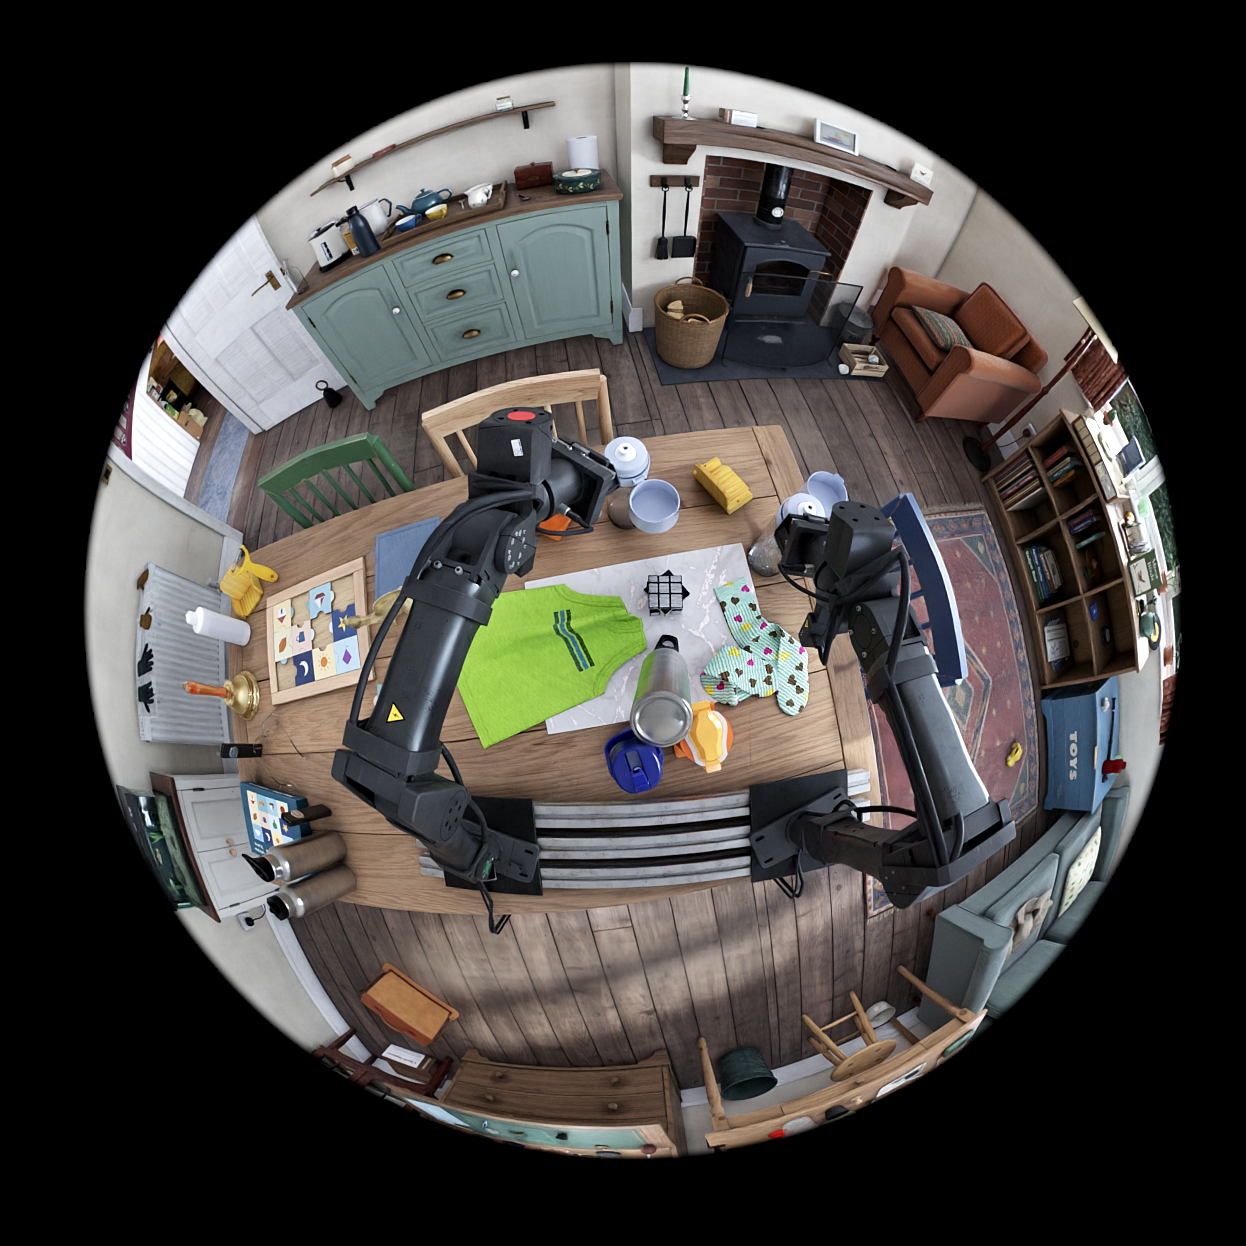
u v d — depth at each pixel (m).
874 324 1.694
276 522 1.646
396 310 1.233
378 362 1.502
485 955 1.221
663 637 0.743
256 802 0.622
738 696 0.724
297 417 1.809
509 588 0.774
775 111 0.530
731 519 0.802
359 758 0.268
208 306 0.681
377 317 1.250
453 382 1.795
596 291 1.479
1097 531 1.093
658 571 0.778
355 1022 1.014
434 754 0.300
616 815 0.652
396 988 1.064
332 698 0.725
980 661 1.467
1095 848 0.709
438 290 1.245
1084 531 1.158
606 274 1.385
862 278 1.491
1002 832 0.207
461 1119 0.367
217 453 1.802
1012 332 1.067
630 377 1.776
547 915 1.277
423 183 0.893
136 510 0.736
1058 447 1.236
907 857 0.264
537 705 0.722
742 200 1.293
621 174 1.061
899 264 1.589
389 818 0.325
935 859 0.214
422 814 0.270
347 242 0.873
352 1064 0.576
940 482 1.672
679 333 1.542
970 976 0.704
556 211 1.018
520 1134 0.356
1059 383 1.052
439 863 0.454
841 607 0.413
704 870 0.628
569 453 0.454
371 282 1.058
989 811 0.226
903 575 0.332
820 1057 0.984
